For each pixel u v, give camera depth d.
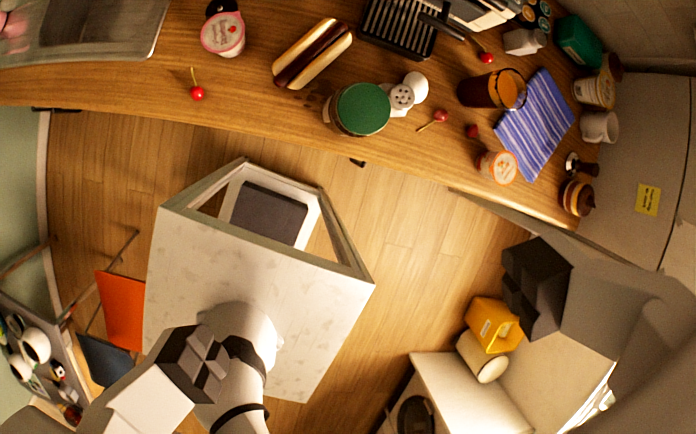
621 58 0.469
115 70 0.354
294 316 0.545
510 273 0.057
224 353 0.074
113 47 0.335
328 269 0.526
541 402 1.254
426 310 1.773
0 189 0.659
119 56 0.344
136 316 0.981
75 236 1.213
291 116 0.451
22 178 0.837
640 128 0.450
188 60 0.384
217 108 0.423
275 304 0.530
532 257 0.051
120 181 1.197
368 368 1.860
